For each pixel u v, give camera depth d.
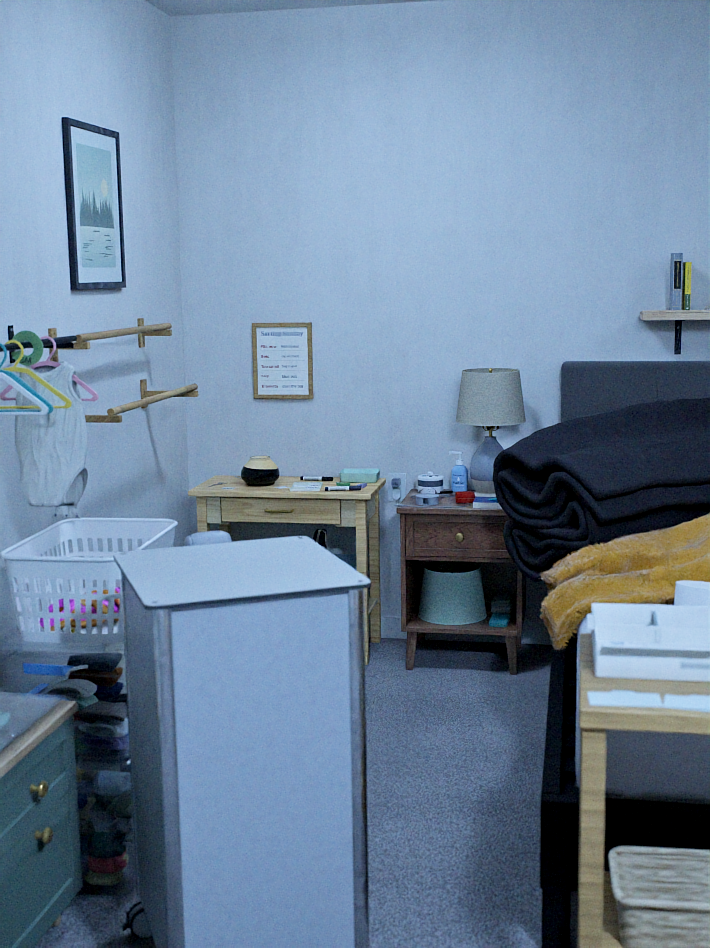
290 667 2.265
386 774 3.514
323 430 4.735
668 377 4.356
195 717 2.218
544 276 4.480
